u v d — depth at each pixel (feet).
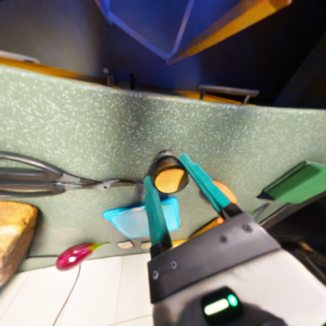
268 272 0.188
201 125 0.593
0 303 1.267
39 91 0.447
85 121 0.521
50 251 1.246
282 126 0.651
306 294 0.166
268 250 0.202
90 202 0.860
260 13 0.619
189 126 0.589
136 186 0.811
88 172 0.693
